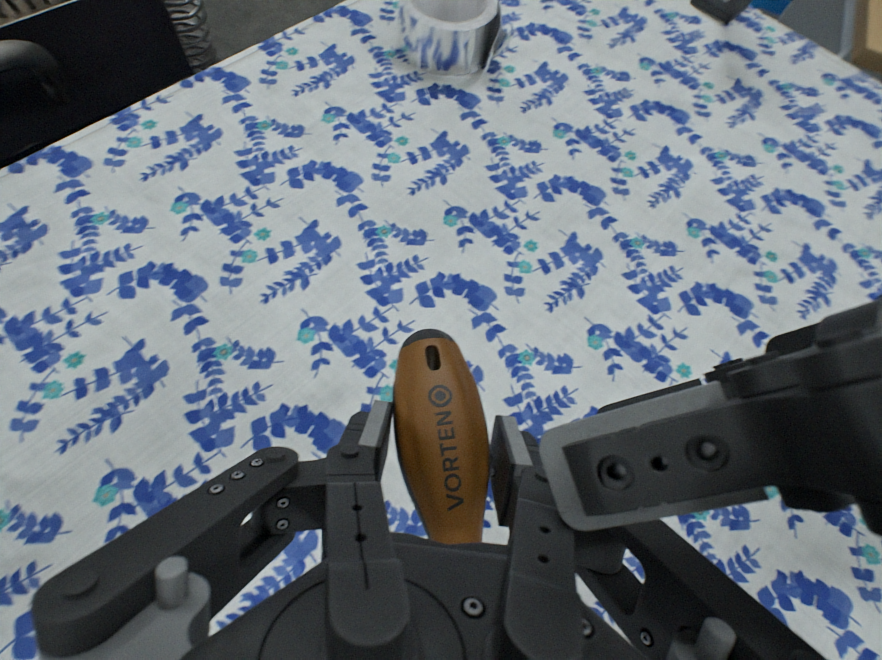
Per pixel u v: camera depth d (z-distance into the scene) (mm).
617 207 447
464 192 436
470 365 366
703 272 426
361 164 437
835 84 561
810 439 63
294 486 113
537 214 434
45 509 296
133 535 85
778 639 80
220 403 334
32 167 399
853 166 505
